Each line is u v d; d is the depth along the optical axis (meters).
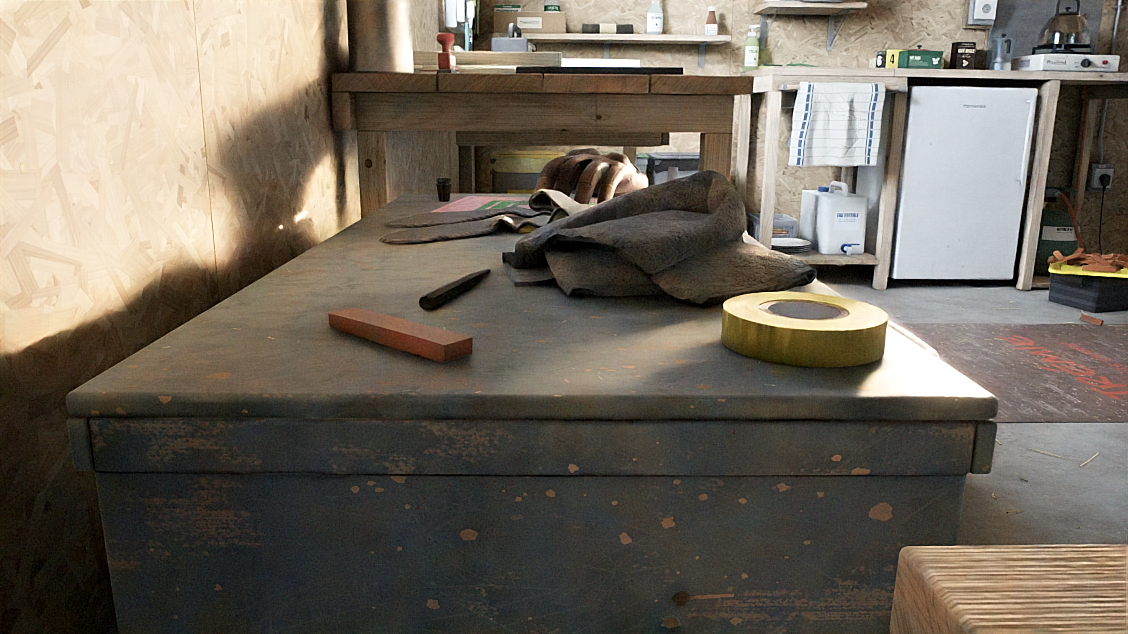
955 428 0.363
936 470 0.368
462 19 2.473
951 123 3.125
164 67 0.708
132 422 0.360
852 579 0.388
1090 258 2.941
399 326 0.433
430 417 0.361
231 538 0.380
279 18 1.011
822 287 0.583
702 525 0.380
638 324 0.479
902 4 3.524
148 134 0.681
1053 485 1.554
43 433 0.539
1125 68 3.593
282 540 0.380
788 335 0.402
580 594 0.388
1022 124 3.128
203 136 0.791
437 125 1.290
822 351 0.399
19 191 0.513
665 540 0.382
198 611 0.389
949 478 0.376
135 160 0.660
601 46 3.558
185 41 0.749
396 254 0.701
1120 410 1.943
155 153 0.694
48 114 0.542
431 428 0.361
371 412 0.359
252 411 0.359
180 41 0.739
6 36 0.497
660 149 3.665
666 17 3.531
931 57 3.074
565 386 0.372
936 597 0.136
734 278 0.557
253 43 0.923
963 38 3.559
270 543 0.381
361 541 0.381
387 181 1.315
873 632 0.395
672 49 3.563
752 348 0.415
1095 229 3.766
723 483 0.375
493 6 3.515
